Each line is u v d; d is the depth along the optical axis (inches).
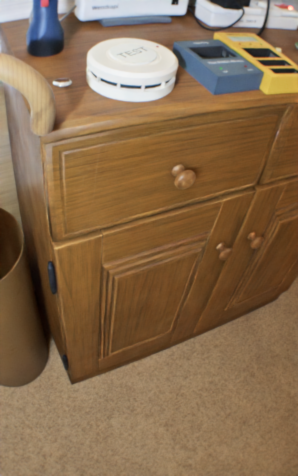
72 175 17.57
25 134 19.99
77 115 15.42
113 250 23.39
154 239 24.50
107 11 21.58
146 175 19.84
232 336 45.02
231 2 22.32
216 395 40.14
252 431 37.73
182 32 22.69
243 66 18.21
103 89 16.36
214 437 37.04
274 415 39.07
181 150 19.60
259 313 47.43
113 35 21.15
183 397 39.66
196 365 42.22
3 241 31.48
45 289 31.60
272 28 26.27
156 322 33.56
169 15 24.64
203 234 26.81
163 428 37.21
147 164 19.27
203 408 39.05
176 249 26.34
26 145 20.56
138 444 35.82
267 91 18.58
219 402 39.65
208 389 40.52
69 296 24.96
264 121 20.72
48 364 40.09
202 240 27.09
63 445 34.70
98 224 21.09
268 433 37.67
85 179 18.13
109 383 39.72
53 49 18.45
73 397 38.17
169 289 29.82
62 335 30.41
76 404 37.73
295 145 23.83
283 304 48.65
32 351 34.37
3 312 26.87
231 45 19.89
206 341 44.26
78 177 17.84
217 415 38.67
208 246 28.34
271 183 26.51
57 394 38.11
